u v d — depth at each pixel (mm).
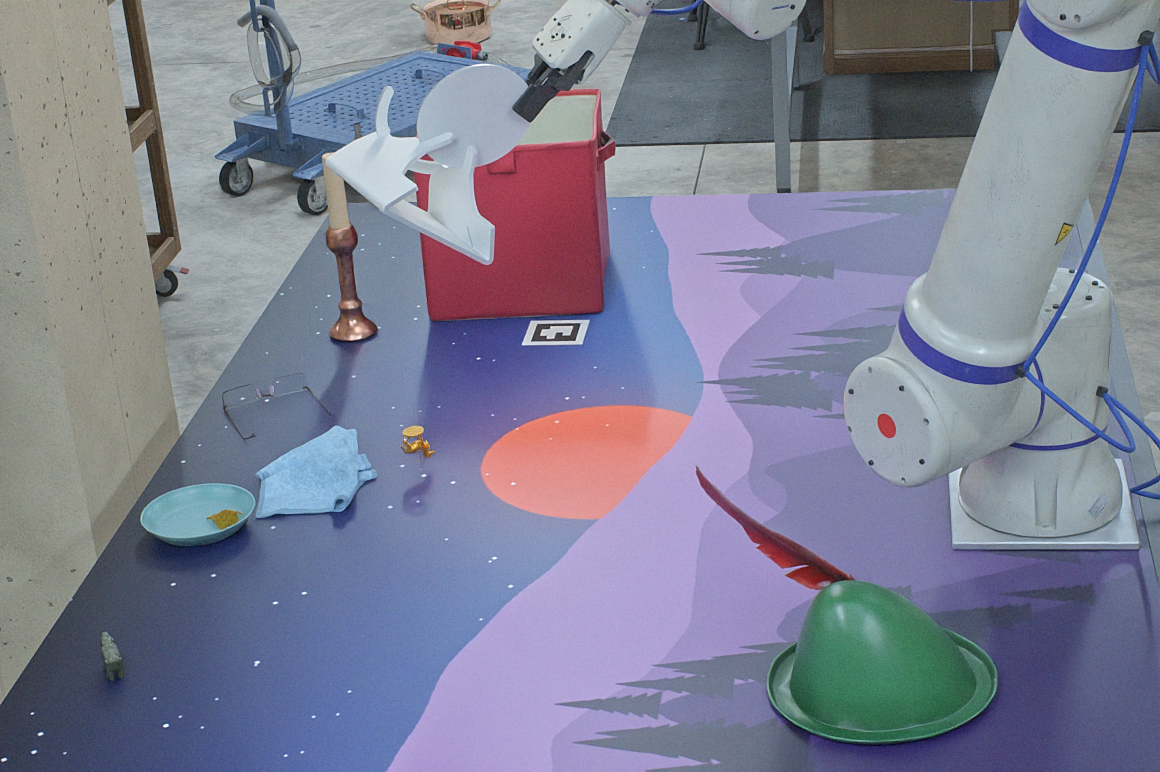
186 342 5271
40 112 2839
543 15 7874
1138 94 2089
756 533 2268
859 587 2230
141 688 2398
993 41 6811
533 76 2616
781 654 2351
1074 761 2149
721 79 6948
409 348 3222
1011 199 2186
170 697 2376
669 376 3064
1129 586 2449
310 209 6026
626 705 2298
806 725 2235
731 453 2827
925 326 2326
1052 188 2168
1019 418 2429
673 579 2536
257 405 3072
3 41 2723
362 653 2433
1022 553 2534
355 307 3256
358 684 2374
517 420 2966
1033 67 2096
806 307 3259
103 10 3072
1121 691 2256
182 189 6344
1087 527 2544
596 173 3218
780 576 2525
